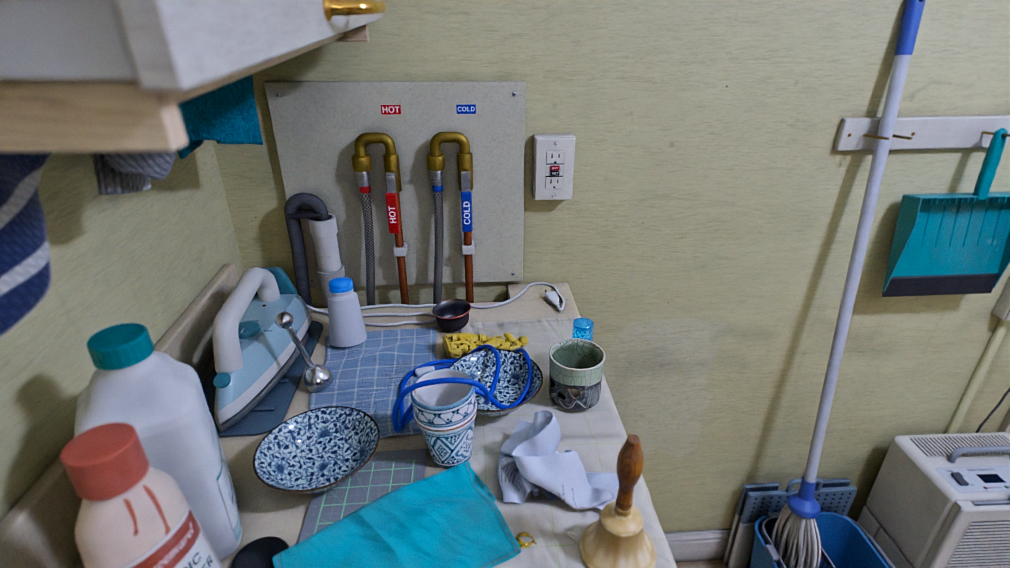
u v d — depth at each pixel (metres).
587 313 1.224
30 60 0.230
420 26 0.932
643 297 1.217
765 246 1.183
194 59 0.246
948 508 1.259
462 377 0.713
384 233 1.081
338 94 0.957
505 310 1.074
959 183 1.152
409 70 0.963
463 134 0.983
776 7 0.966
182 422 0.515
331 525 0.624
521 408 0.819
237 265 1.077
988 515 1.228
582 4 0.938
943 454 1.354
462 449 0.702
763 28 0.980
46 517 0.560
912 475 1.355
